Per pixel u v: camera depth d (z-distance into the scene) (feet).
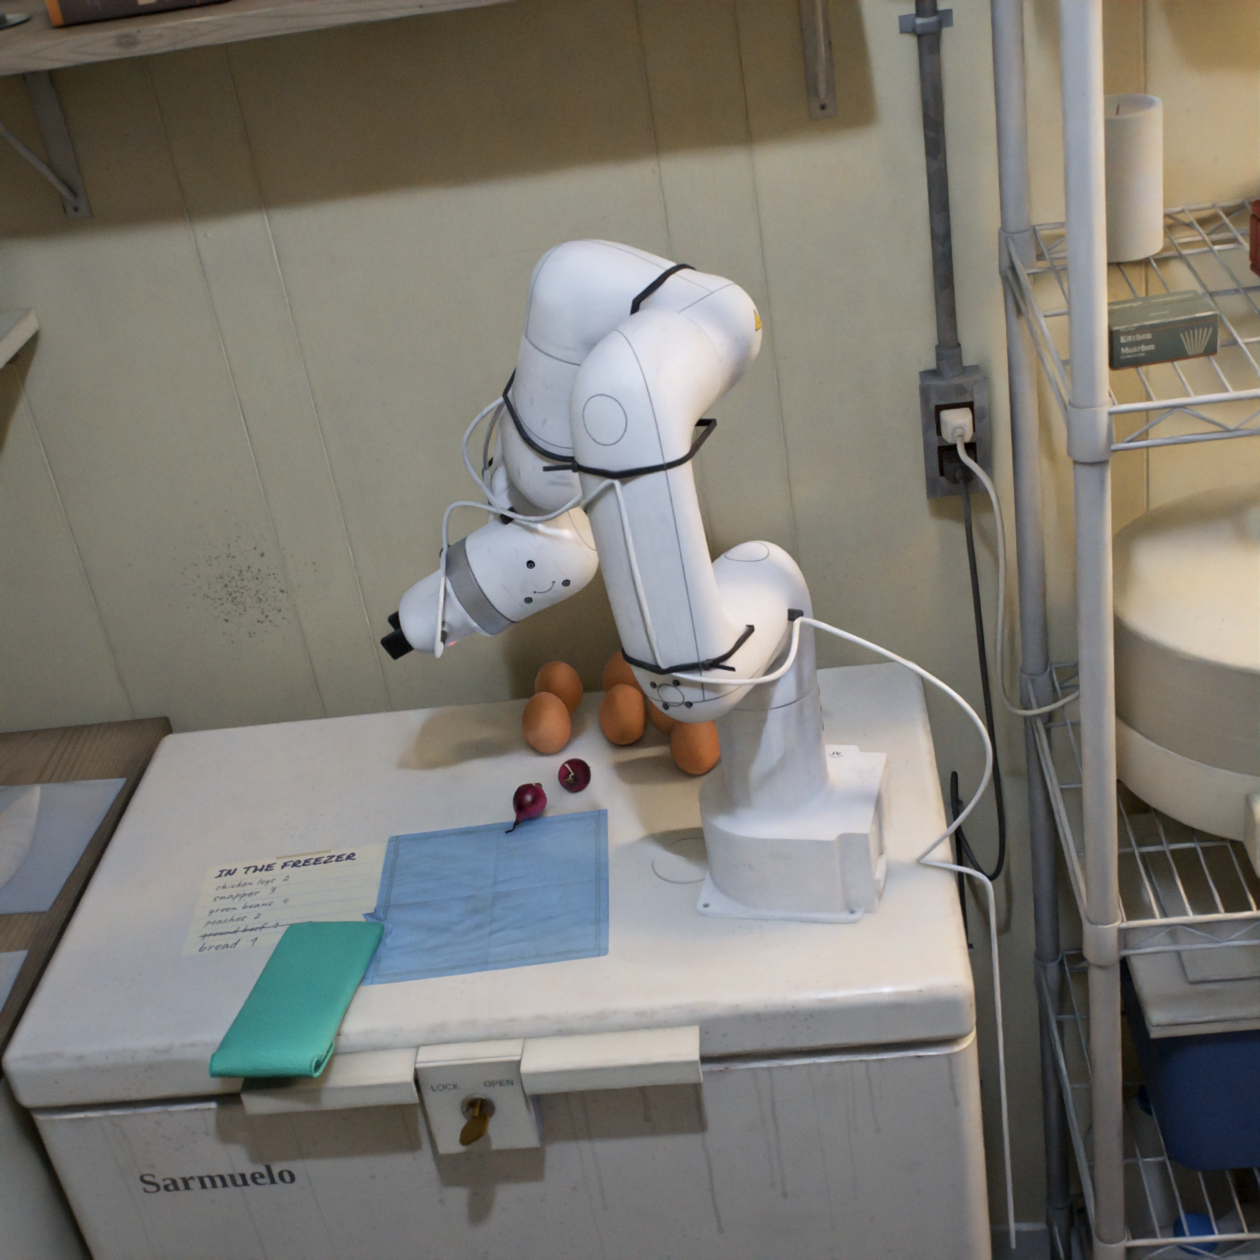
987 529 5.596
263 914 4.834
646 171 5.091
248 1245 4.778
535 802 4.989
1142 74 4.893
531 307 4.035
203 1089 4.483
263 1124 4.552
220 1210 4.716
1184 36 4.834
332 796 5.286
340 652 5.940
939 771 6.055
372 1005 4.446
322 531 5.718
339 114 5.054
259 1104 4.345
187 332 5.404
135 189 5.192
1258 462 5.438
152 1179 4.671
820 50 4.682
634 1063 4.219
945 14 4.828
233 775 5.467
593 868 4.792
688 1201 4.612
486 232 5.203
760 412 5.439
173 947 4.769
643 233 5.181
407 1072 4.301
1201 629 4.617
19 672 6.044
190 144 5.118
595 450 3.712
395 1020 4.388
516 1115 4.369
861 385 5.379
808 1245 4.670
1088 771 4.420
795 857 4.394
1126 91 4.914
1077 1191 6.999
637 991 4.346
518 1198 4.638
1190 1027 5.006
